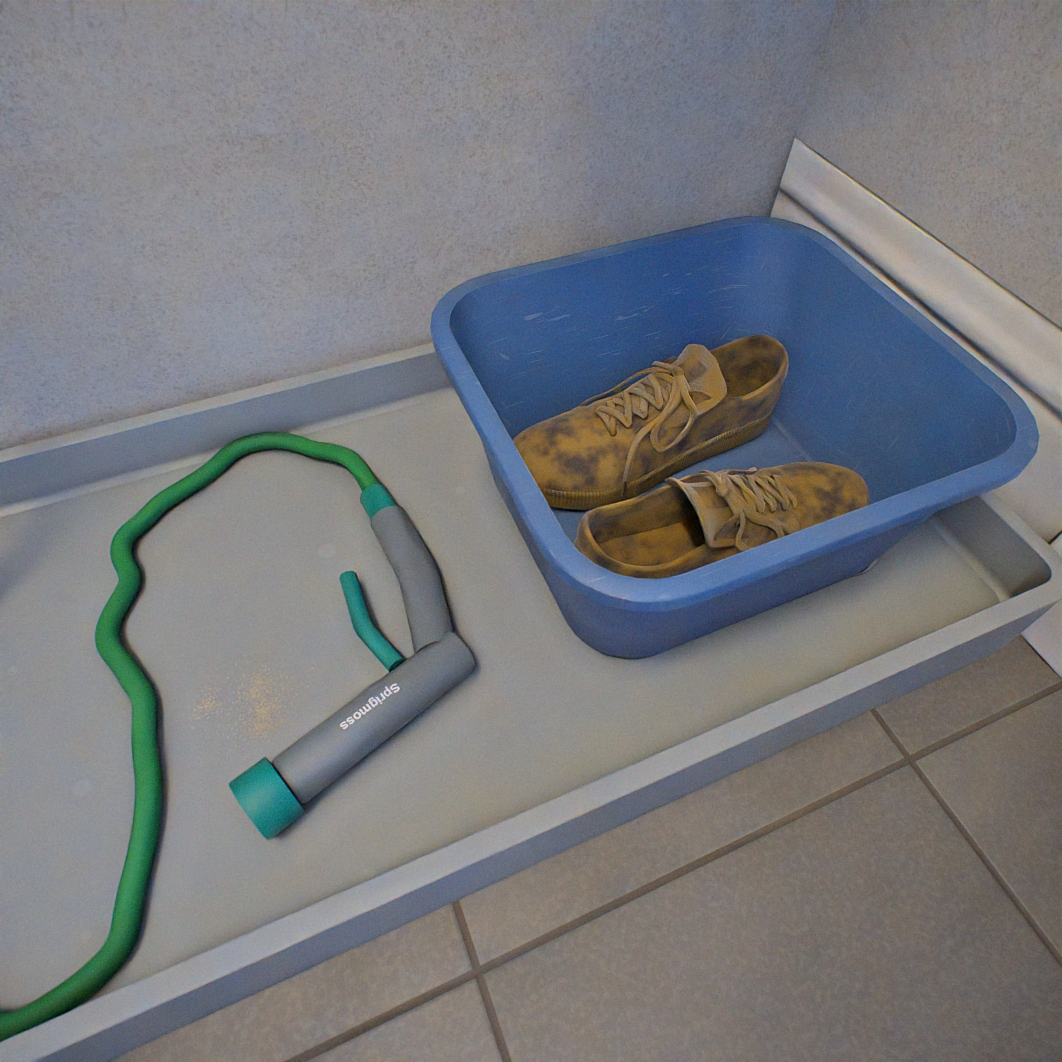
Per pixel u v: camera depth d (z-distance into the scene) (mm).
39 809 435
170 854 421
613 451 558
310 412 624
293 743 435
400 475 605
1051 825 473
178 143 460
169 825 431
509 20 483
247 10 423
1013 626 489
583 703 483
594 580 365
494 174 563
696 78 570
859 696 456
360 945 425
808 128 635
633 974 418
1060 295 478
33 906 403
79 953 390
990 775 493
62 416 572
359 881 414
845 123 596
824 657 507
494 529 572
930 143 531
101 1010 334
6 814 433
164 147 459
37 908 403
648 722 475
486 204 580
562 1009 407
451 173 548
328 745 426
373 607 526
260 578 540
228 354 589
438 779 450
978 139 497
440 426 641
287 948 353
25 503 576
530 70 514
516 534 569
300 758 420
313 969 417
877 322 528
